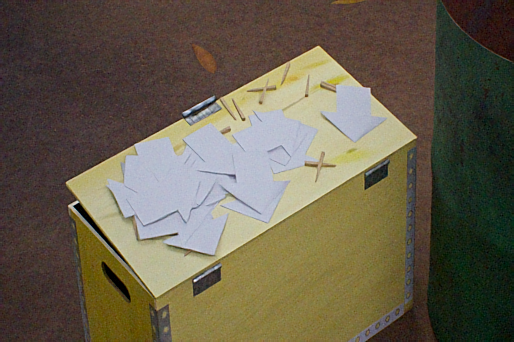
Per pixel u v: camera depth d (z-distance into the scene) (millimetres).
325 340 2501
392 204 2485
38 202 2976
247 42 3441
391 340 2582
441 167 2404
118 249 2236
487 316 2385
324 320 2477
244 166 2376
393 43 3400
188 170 2362
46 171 3064
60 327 2661
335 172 2386
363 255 2483
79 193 2327
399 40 3410
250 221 2293
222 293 2266
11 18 3608
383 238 2505
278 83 2556
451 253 2428
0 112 3261
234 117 2477
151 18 3561
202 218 2282
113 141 3139
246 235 2269
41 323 2672
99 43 3479
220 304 2273
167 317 2198
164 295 2175
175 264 2217
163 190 2320
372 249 2495
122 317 2318
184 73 3346
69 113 3239
